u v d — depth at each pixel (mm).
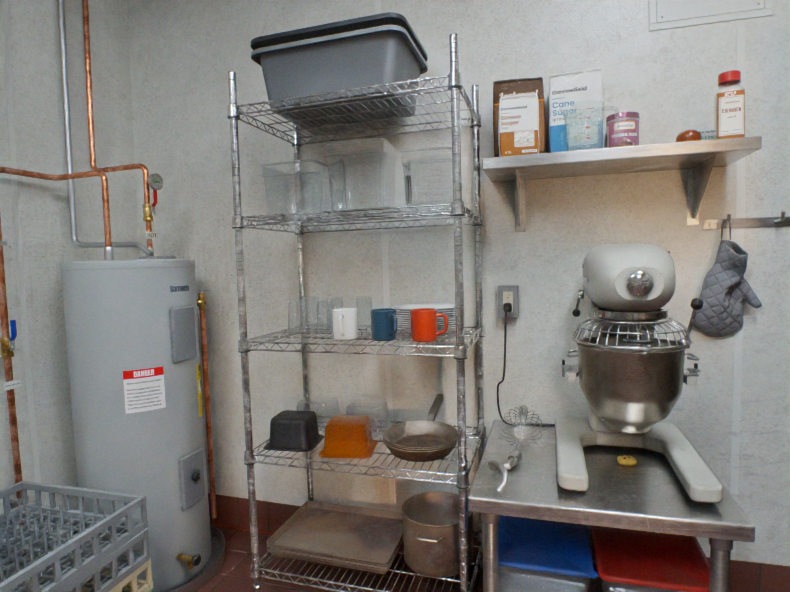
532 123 1515
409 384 1961
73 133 1982
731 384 1624
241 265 1611
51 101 1890
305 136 1982
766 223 1559
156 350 1744
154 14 2197
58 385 1915
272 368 2142
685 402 1670
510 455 1437
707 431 1655
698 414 1660
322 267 2037
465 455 1436
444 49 1827
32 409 1812
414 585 1825
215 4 2101
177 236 2242
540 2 1716
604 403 1272
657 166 1559
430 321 1475
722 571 1125
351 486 2069
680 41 1597
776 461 1599
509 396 1847
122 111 2218
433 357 1924
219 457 2259
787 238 1548
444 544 1585
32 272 1819
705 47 1577
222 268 2182
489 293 1842
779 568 1615
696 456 1320
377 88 1506
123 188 2224
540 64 1732
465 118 1788
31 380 1810
